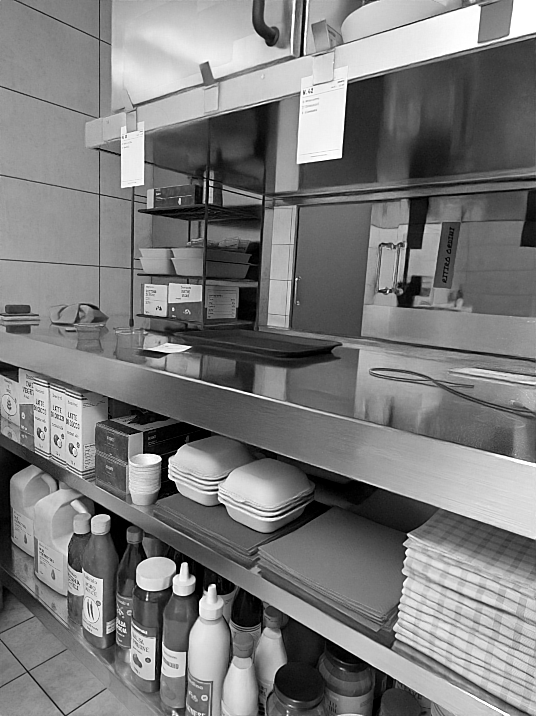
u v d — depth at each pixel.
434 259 1.221
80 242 1.692
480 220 1.144
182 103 0.813
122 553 1.479
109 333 1.280
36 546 1.319
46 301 1.631
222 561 0.804
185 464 0.933
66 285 1.676
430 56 0.551
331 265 2.624
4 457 1.549
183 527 0.889
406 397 0.710
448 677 0.577
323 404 0.640
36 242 1.578
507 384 0.861
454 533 0.645
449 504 0.514
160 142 0.950
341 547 0.796
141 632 0.969
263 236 1.561
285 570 0.740
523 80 0.591
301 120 0.668
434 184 1.175
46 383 1.149
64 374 1.013
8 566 1.384
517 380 0.879
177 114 0.823
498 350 1.143
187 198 1.437
